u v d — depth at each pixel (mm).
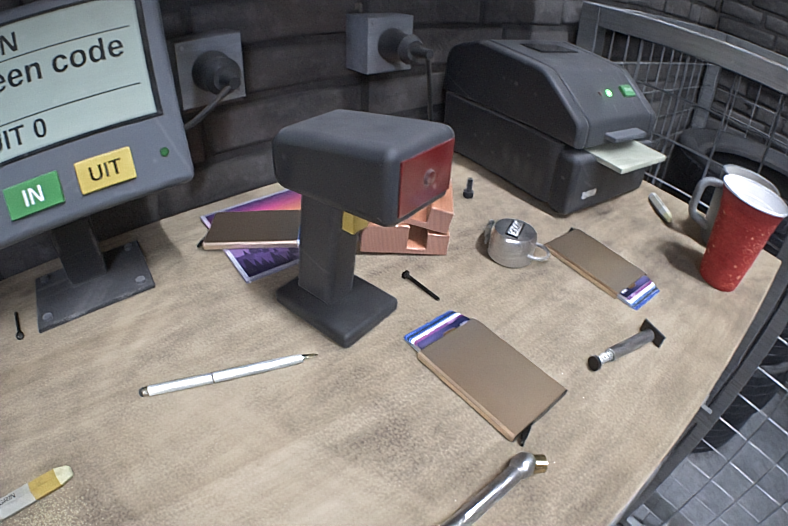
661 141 1282
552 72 452
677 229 506
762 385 945
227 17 426
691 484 1114
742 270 385
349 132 257
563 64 477
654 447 273
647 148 507
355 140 246
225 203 521
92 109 284
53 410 286
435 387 321
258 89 495
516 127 516
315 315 357
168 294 393
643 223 512
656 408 299
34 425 274
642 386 317
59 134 276
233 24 434
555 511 244
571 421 295
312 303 367
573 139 451
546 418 298
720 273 401
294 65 502
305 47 499
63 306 368
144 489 248
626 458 269
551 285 413
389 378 327
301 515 244
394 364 337
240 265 422
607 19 667
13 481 237
